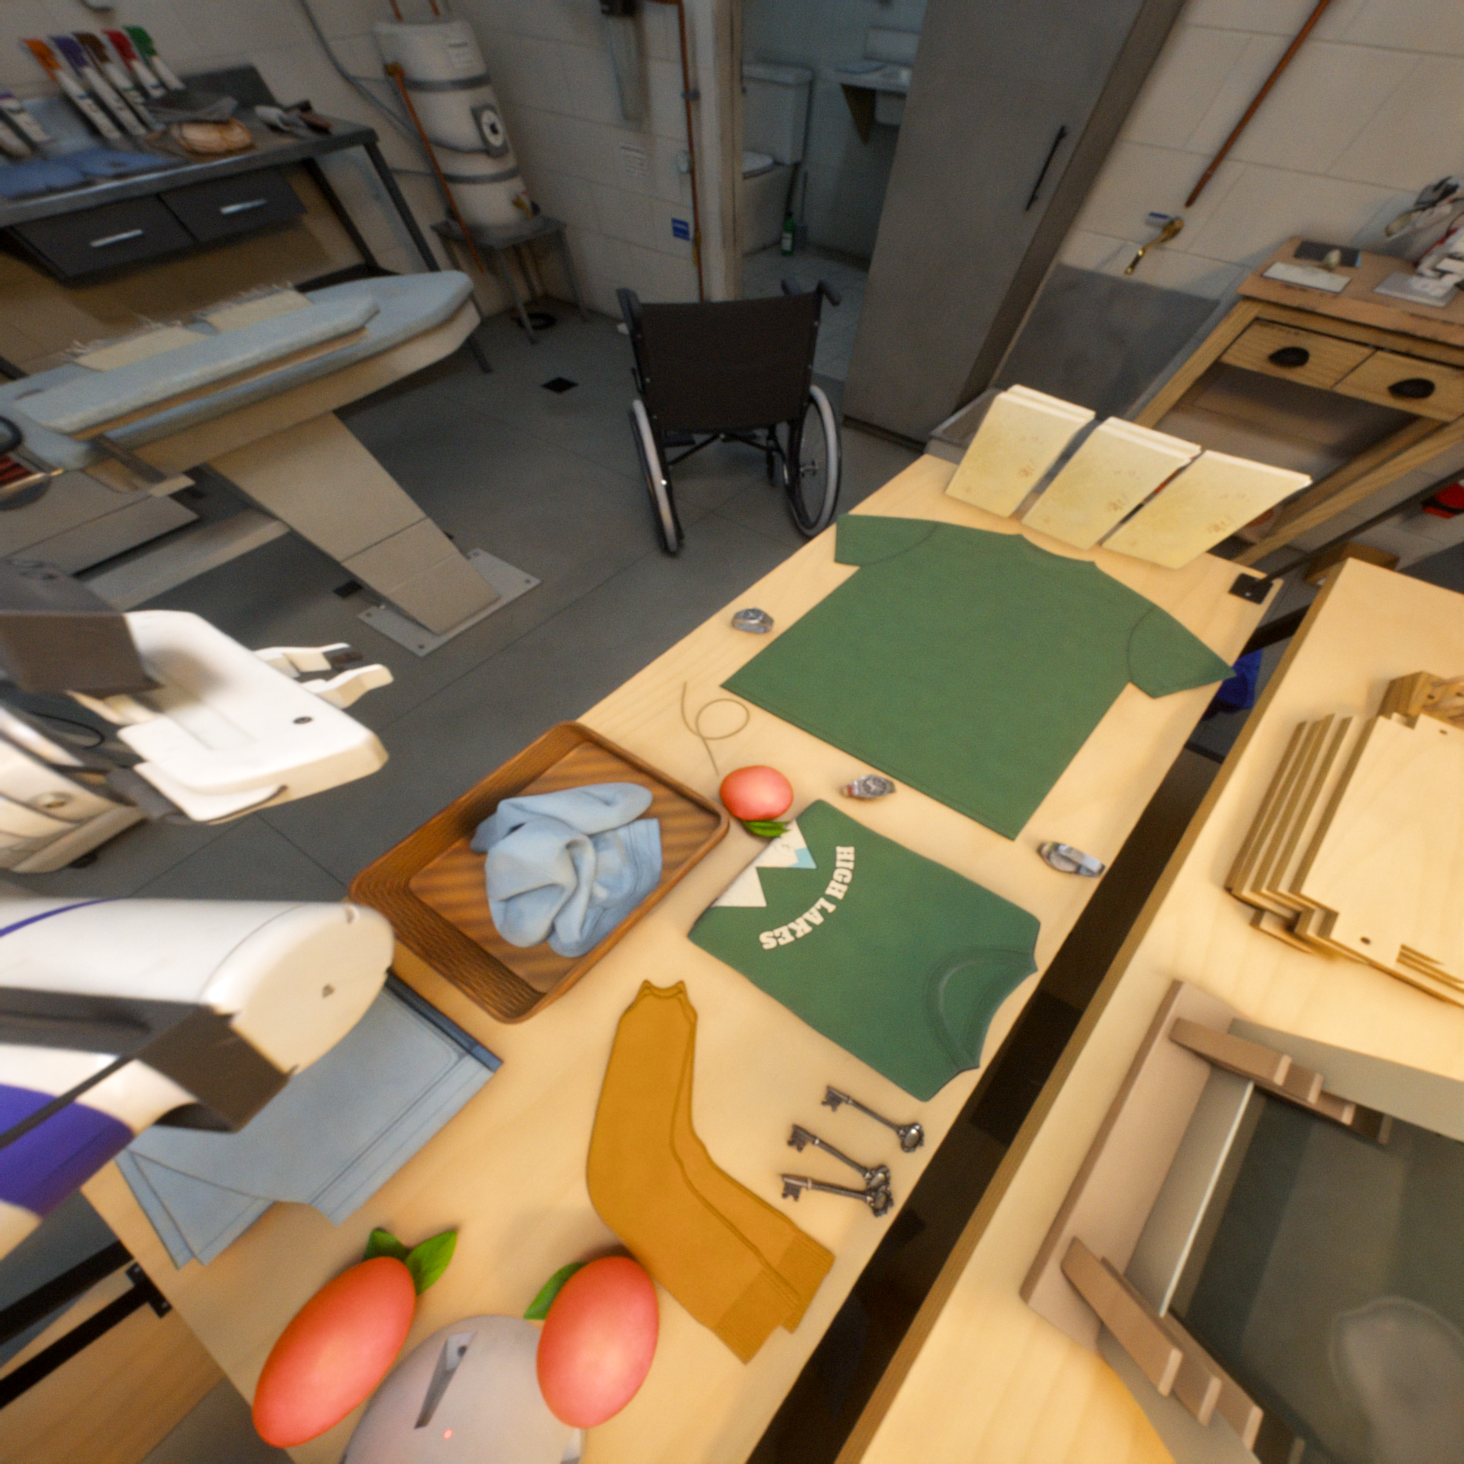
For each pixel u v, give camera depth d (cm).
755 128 284.6
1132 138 136.2
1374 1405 25.6
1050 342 184.7
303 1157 44.7
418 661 168.8
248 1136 45.4
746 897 53.2
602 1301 37.7
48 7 144.8
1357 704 63.9
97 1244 100.2
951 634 77.6
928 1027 48.4
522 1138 48.1
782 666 74.3
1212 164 131.6
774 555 194.7
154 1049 15.6
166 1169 44.8
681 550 195.4
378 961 24.8
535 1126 48.5
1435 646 68.5
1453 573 194.6
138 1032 15.6
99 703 24.2
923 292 170.0
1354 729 56.8
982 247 151.9
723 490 212.8
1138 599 81.5
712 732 69.3
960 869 60.8
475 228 224.0
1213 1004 46.3
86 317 186.1
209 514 201.8
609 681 165.9
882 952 51.2
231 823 141.5
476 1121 48.6
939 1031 48.3
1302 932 46.7
